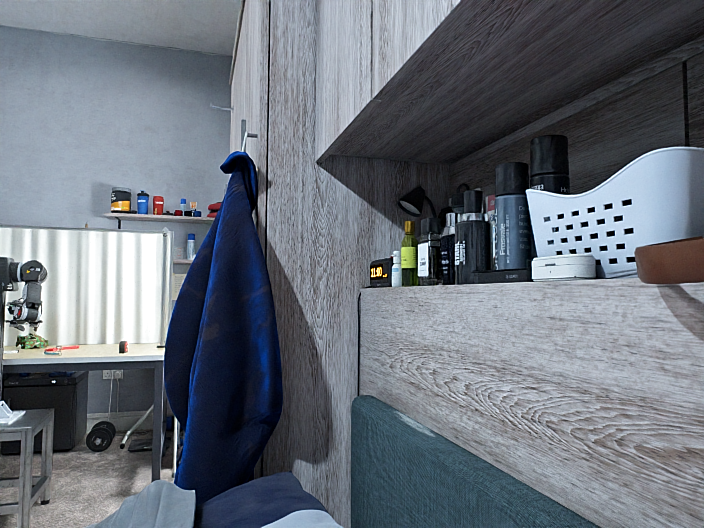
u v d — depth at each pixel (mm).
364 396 1051
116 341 3462
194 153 4342
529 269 624
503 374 653
